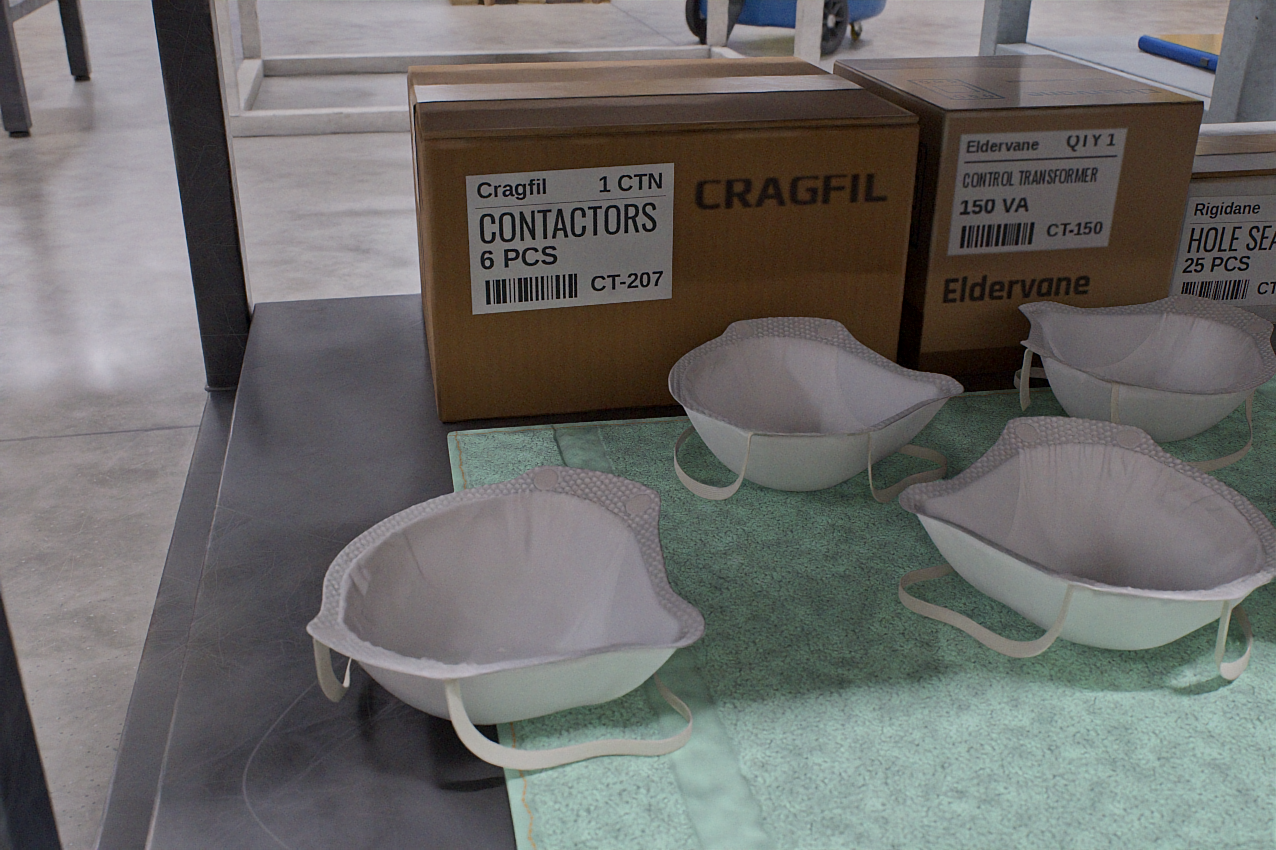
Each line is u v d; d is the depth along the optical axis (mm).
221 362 810
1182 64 1305
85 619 864
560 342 649
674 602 417
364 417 662
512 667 378
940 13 4014
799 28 2405
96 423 1154
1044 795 396
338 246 1663
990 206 679
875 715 432
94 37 3409
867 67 774
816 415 624
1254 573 435
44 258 1608
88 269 1568
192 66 734
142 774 480
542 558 479
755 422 622
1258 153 791
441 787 403
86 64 2773
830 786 399
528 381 654
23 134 2255
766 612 489
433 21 3757
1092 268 708
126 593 894
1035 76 747
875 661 461
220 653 469
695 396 593
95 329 1376
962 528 464
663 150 618
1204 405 586
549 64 777
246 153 2155
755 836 379
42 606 878
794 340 634
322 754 417
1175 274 767
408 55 2901
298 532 551
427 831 385
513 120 619
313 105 2550
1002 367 723
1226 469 605
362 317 801
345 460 616
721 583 508
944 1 4324
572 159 611
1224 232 762
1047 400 678
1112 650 468
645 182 622
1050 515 519
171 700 521
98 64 2999
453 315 632
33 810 279
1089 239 700
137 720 509
